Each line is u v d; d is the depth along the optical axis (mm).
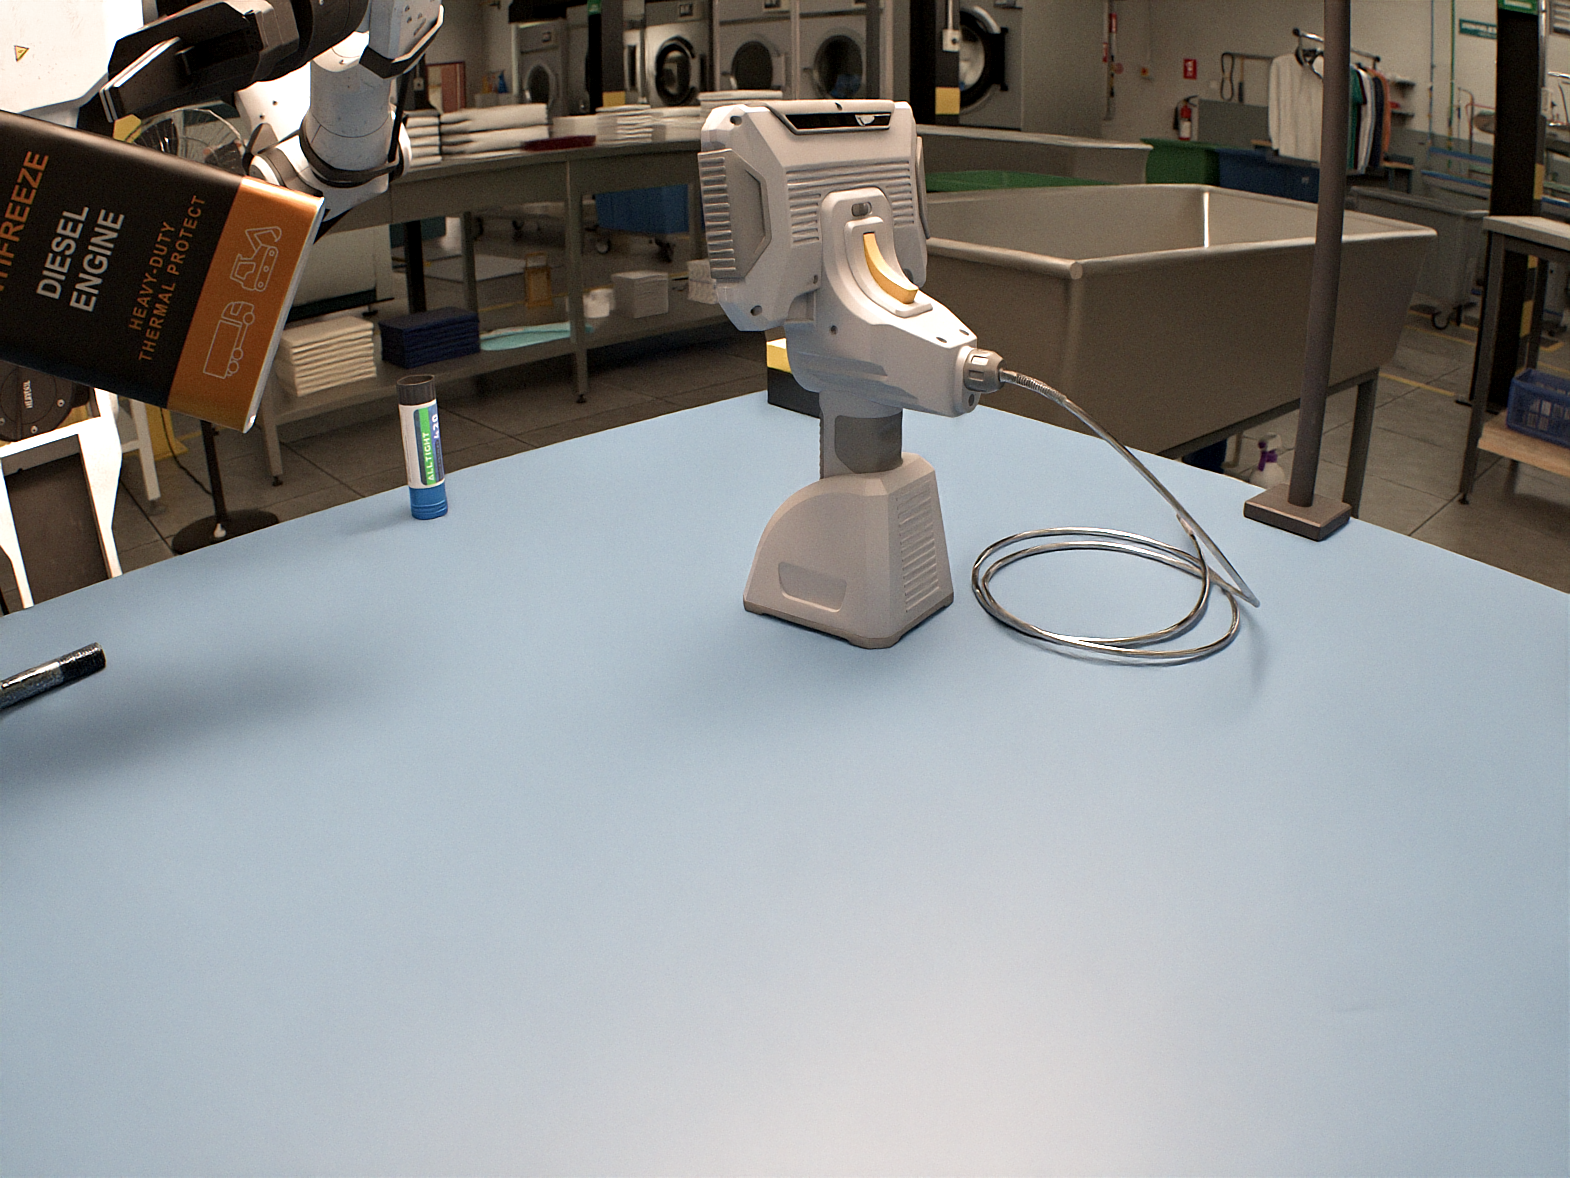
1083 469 828
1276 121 6112
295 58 585
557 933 387
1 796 439
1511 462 3562
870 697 536
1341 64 602
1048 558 681
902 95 9907
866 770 482
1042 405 1396
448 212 3404
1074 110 9500
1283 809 446
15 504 868
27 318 395
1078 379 1375
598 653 576
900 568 577
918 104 6074
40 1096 287
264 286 437
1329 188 639
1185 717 515
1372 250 1910
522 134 3992
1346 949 366
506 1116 310
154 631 597
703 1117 314
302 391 3418
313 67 716
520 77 14375
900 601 581
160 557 2811
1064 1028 344
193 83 521
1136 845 430
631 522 736
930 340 520
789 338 551
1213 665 559
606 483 803
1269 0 9291
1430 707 514
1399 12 8354
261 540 720
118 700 525
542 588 646
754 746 499
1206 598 630
